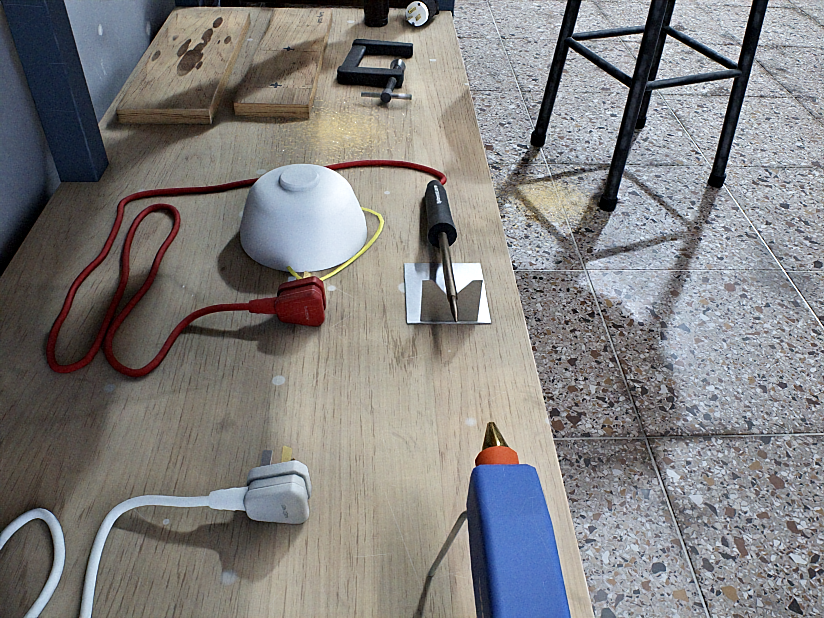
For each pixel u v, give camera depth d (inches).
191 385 20.39
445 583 16.10
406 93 35.76
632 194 45.77
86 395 19.95
